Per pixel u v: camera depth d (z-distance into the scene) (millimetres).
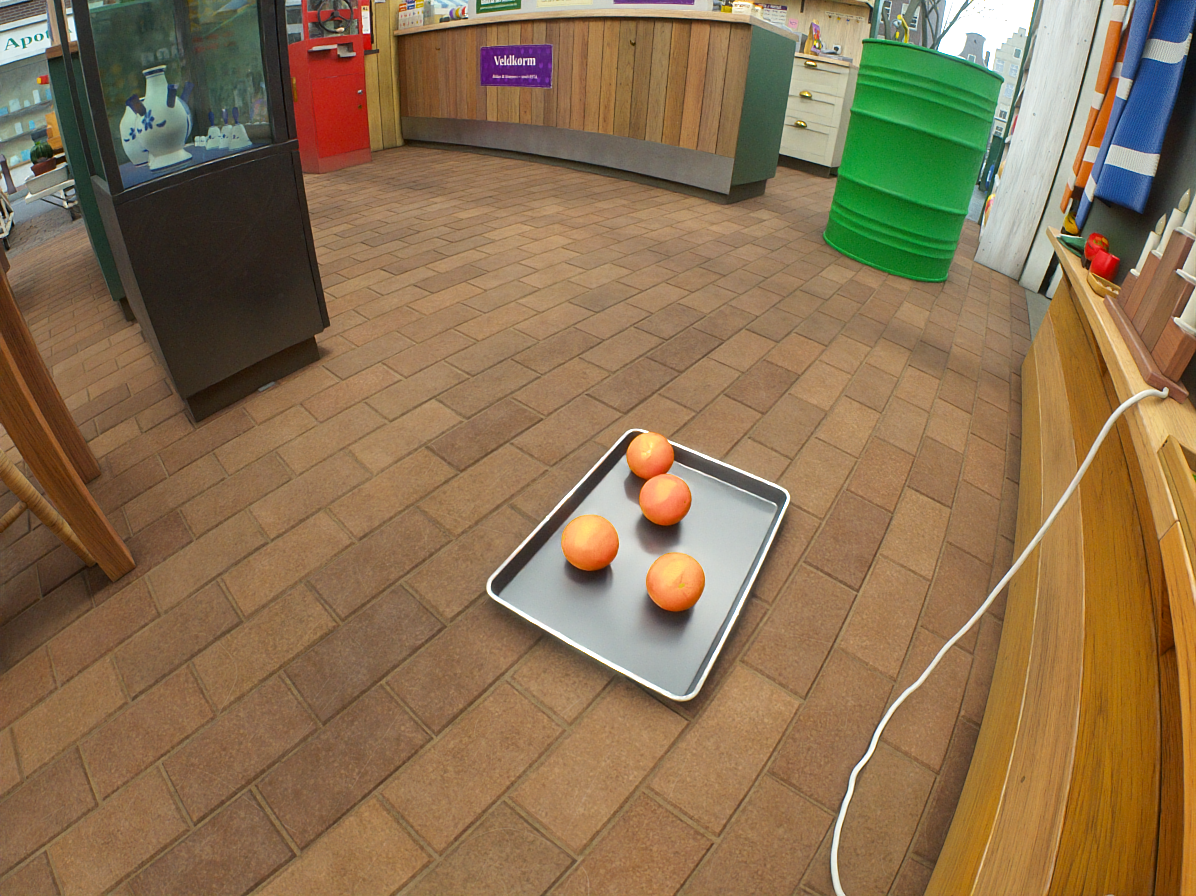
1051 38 1429
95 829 369
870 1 2738
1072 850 239
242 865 393
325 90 2601
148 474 826
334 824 453
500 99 2847
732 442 981
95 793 403
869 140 1663
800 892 417
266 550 726
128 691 515
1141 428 319
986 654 631
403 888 413
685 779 523
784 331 1355
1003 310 1740
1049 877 242
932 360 1314
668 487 772
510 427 983
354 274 1539
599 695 605
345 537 761
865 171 1734
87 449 774
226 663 577
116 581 640
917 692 594
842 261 1891
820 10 3003
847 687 607
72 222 2763
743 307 1451
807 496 879
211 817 427
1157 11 419
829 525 828
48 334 1292
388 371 1113
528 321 1309
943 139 1473
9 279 1858
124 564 646
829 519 839
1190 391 364
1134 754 238
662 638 665
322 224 1990
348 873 413
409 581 711
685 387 1114
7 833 320
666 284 1538
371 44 2856
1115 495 472
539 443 953
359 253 1689
